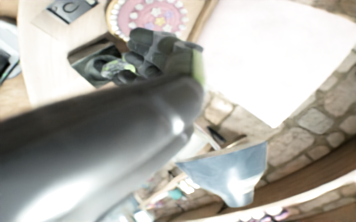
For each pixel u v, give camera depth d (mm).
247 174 162
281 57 381
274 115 440
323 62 305
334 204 409
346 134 395
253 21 400
